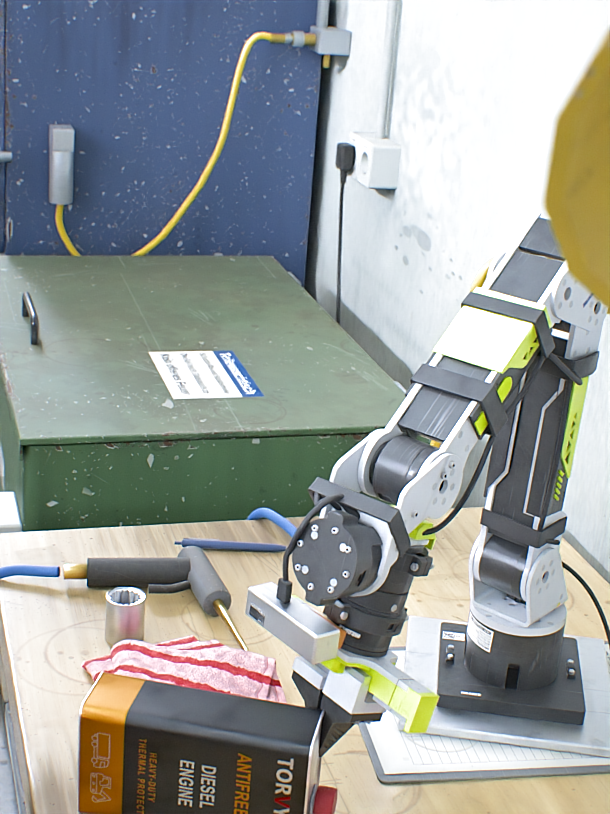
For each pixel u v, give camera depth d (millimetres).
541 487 1259
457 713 1317
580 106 429
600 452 1721
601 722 1320
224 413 1877
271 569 1595
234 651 1347
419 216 2285
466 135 2089
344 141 2647
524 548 1297
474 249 2074
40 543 1612
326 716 1135
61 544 1614
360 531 1060
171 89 2608
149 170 2652
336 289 2723
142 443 1793
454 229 2145
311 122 2707
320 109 2787
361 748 1276
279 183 2734
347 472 1108
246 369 2053
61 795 1177
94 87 2566
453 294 2157
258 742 1094
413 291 2322
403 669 1405
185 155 2661
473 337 1155
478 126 2046
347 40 2586
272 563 1610
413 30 2285
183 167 2668
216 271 2551
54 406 1853
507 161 1954
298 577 1073
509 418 1270
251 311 2331
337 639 1059
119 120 2601
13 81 2522
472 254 2082
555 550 1303
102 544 1622
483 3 2015
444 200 2180
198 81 2616
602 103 455
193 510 1849
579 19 1738
